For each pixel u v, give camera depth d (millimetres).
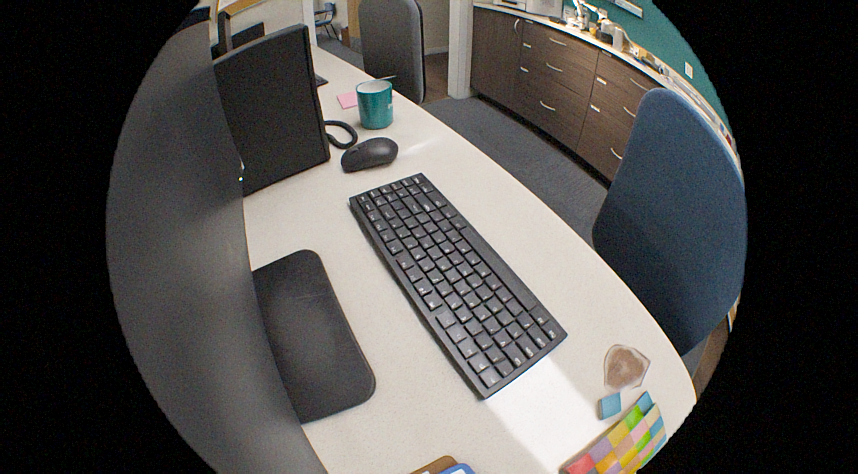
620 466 171
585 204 1545
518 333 330
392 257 405
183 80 152
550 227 459
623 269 566
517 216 474
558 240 442
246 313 211
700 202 306
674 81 951
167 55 89
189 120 178
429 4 2712
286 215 479
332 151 595
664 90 304
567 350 327
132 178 71
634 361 298
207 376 97
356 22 3037
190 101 179
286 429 152
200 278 145
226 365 127
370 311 371
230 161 334
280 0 1044
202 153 212
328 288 378
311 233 453
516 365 303
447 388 306
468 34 1911
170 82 118
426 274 384
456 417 282
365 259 423
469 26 1857
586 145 1594
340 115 701
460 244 418
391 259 403
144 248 79
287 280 383
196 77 194
